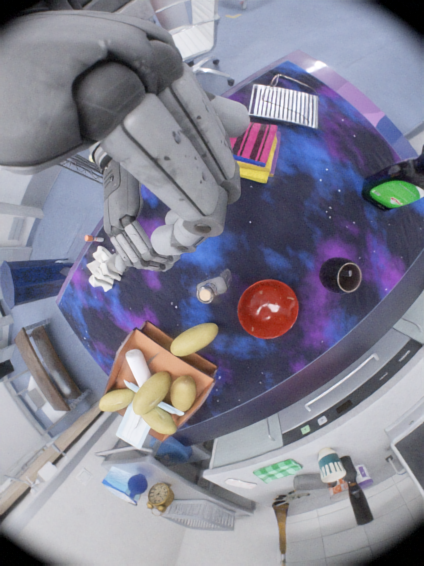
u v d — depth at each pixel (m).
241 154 0.347
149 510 0.548
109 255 0.477
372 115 0.261
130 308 0.501
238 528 0.426
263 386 0.449
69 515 0.282
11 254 1.443
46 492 0.308
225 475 0.448
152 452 0.509
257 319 0.402
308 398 0.535
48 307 1.781
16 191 1.147
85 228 1.459
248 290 0.363
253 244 0.403
